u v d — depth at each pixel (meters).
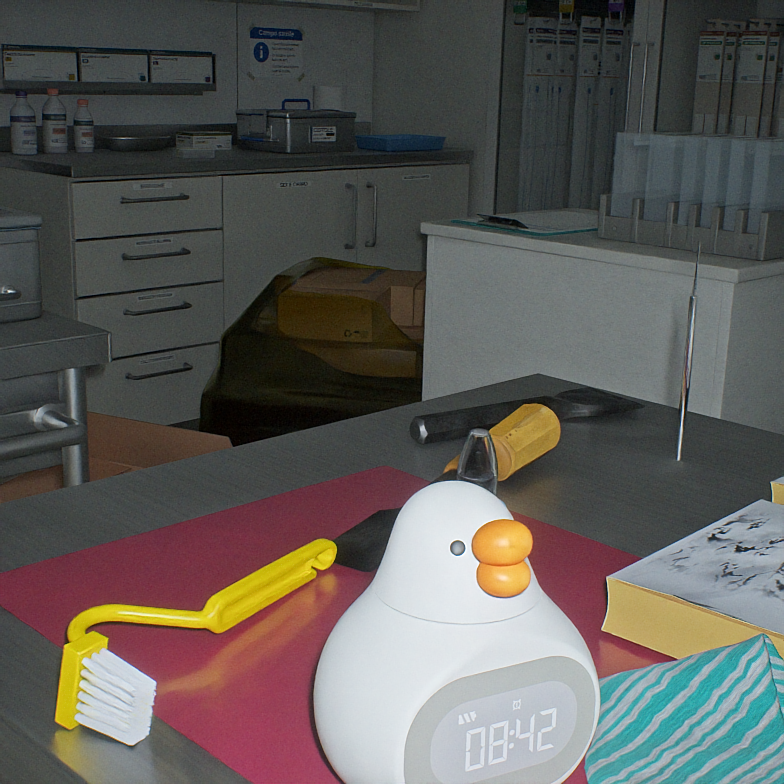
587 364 1.980
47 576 0.635
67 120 3.732
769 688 0.503
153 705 0.512
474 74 4.211
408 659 0.415
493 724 0.425
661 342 1.868
